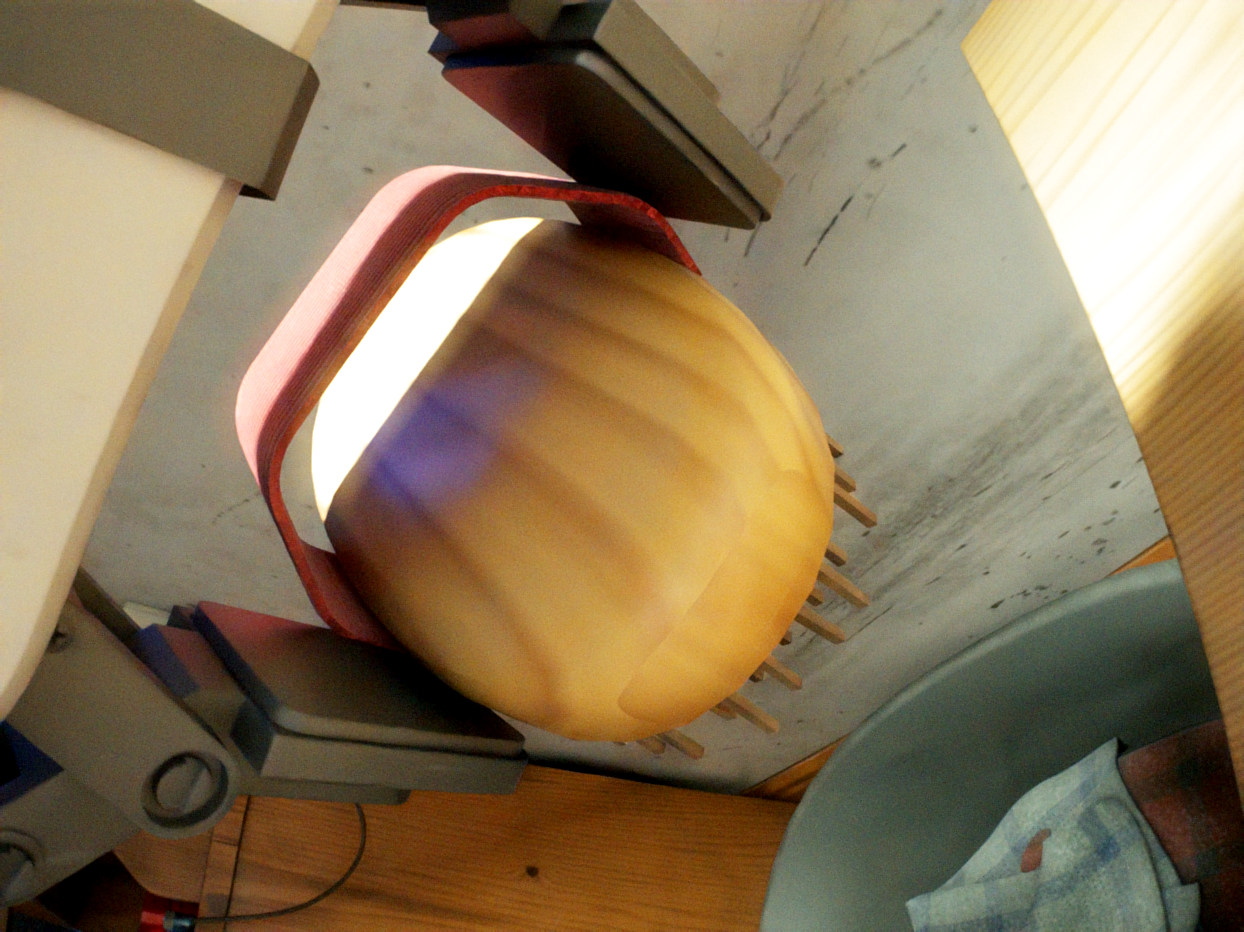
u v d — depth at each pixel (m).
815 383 0.556
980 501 0.651
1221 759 0.657
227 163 0.062
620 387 0.109
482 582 0.108
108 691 0.075
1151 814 0.710
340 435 0.158
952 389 0.555
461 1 0.094
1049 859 0.742
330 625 0.122
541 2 0.091
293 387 0.114
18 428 0.057
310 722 0.090
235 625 0.105
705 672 0.093
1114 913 0.698
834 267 0.481
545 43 0.093
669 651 0.091
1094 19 0.265
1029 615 0.723
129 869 0.841
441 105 0.410
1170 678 0.733
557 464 0.110
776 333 0.523
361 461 0.147
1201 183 0.212
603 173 0.122
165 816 0.084
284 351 0.124
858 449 0.607
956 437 0.593
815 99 0.400
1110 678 0.757
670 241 0.127
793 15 0.366
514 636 0.100
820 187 0.440
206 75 0.058
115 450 0.066
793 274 0.487
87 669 0.073
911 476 0.629
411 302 0.166
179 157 0.060
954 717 0.854
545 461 0.112
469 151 0.431
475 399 0.131
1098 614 0.667
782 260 0.479
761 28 0.373
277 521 0.113
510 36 0.095
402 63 0.392
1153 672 0.732
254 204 0.457
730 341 0.102
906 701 0.847
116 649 0.074
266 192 0.067
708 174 0.107
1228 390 0.194
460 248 0.163
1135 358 0.227
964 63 0.378
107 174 0.056
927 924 0.908
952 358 0.532
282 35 0.063
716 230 0.465
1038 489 0.637
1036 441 0.592
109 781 0.077
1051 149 0.279
